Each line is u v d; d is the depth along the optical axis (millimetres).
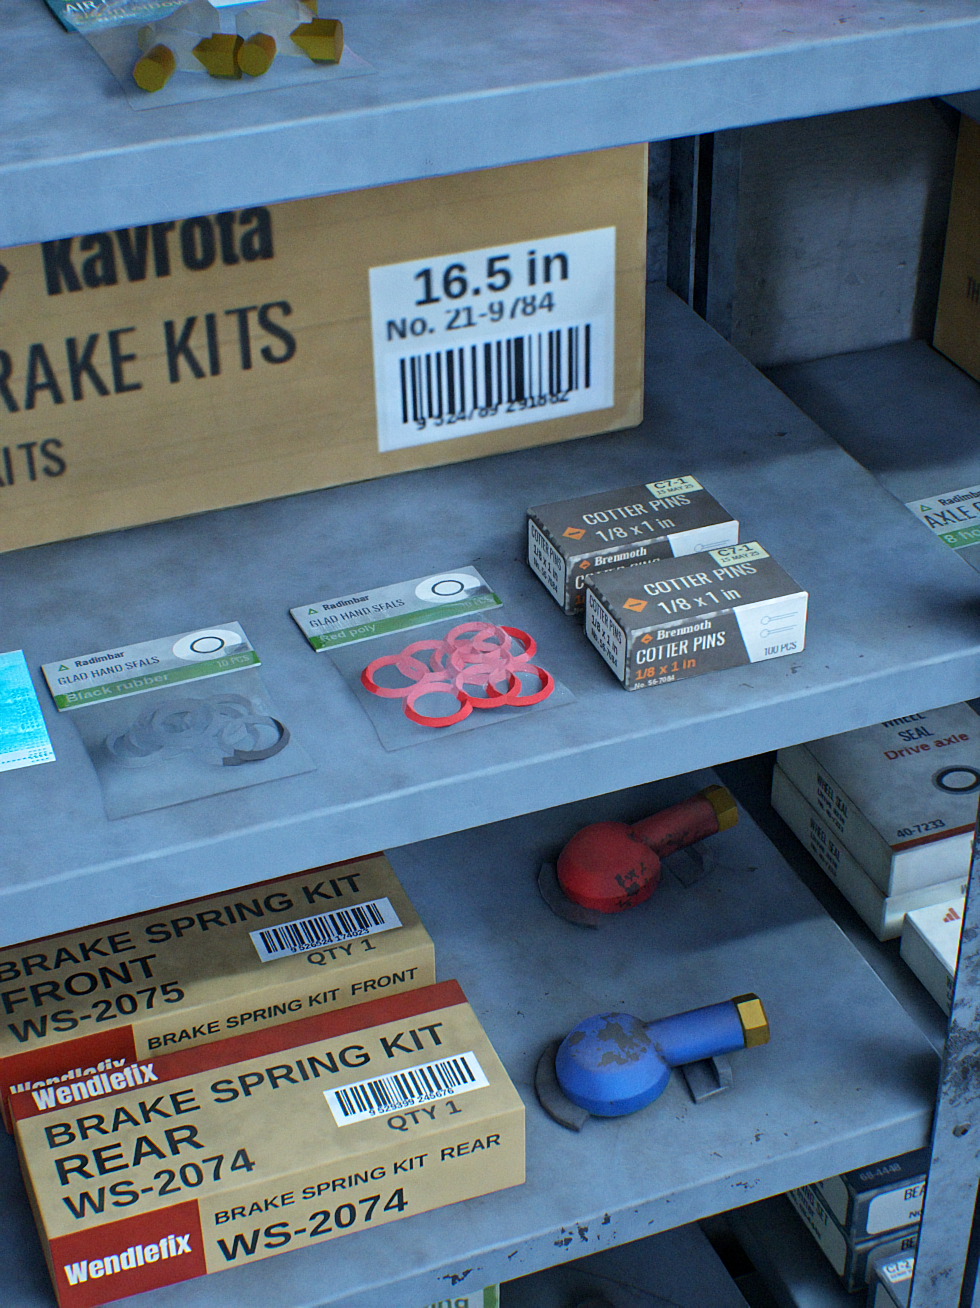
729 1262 2072
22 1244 1219
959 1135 1301
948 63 925
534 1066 1327
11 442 1159
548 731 1059
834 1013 1360
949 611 1138
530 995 1377
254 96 855
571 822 1515
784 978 1386
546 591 1159
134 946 1328
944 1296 1387
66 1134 1204
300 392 1205
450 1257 1209
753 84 897
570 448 1282
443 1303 1629
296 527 1214
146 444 1188
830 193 1496
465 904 1447
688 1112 1294
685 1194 1251
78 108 847
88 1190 1172
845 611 1139
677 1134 1280
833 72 907
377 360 1211
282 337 1183
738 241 1489
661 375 1354
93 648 1121
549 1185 1250
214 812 1012
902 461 1427
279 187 845
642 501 1164
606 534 1137
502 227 1196
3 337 1127
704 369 1360
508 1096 1224
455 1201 1238
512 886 1462
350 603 1147
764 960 1400
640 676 1080
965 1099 1288
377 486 1249
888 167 1502
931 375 1523
